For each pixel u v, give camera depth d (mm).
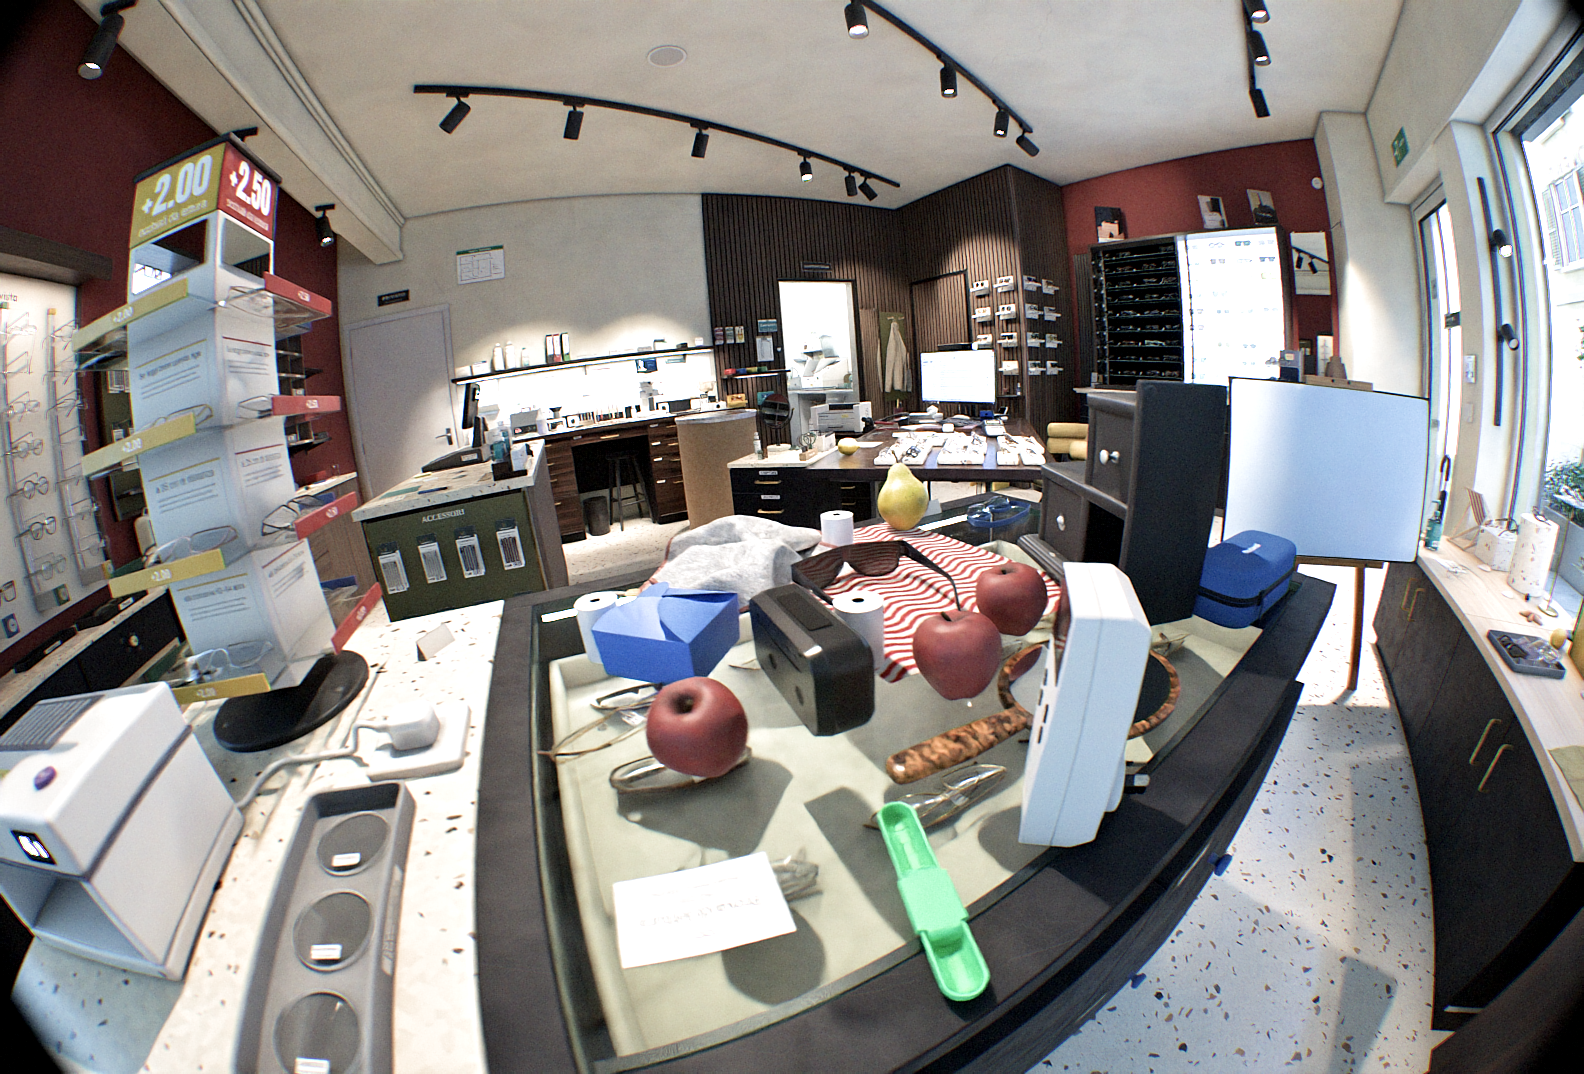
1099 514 490
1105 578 218
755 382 4886
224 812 170
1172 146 2741
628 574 686
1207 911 698
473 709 377
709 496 3469
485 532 1394
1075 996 264
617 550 3670
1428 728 667
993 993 148
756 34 1887
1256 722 264
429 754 300
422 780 283
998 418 3405
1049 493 577
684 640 395
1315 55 1051
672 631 398
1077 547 514
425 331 3466
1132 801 237
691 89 2379
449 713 354
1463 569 779
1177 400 354
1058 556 554
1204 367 3329
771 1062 128
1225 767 237
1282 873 691
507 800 277
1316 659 1401
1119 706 190
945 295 4822
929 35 1902
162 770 125
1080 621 189
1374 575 1855
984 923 185
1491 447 798
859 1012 149
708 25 1762
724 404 4292
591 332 4133
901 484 750
